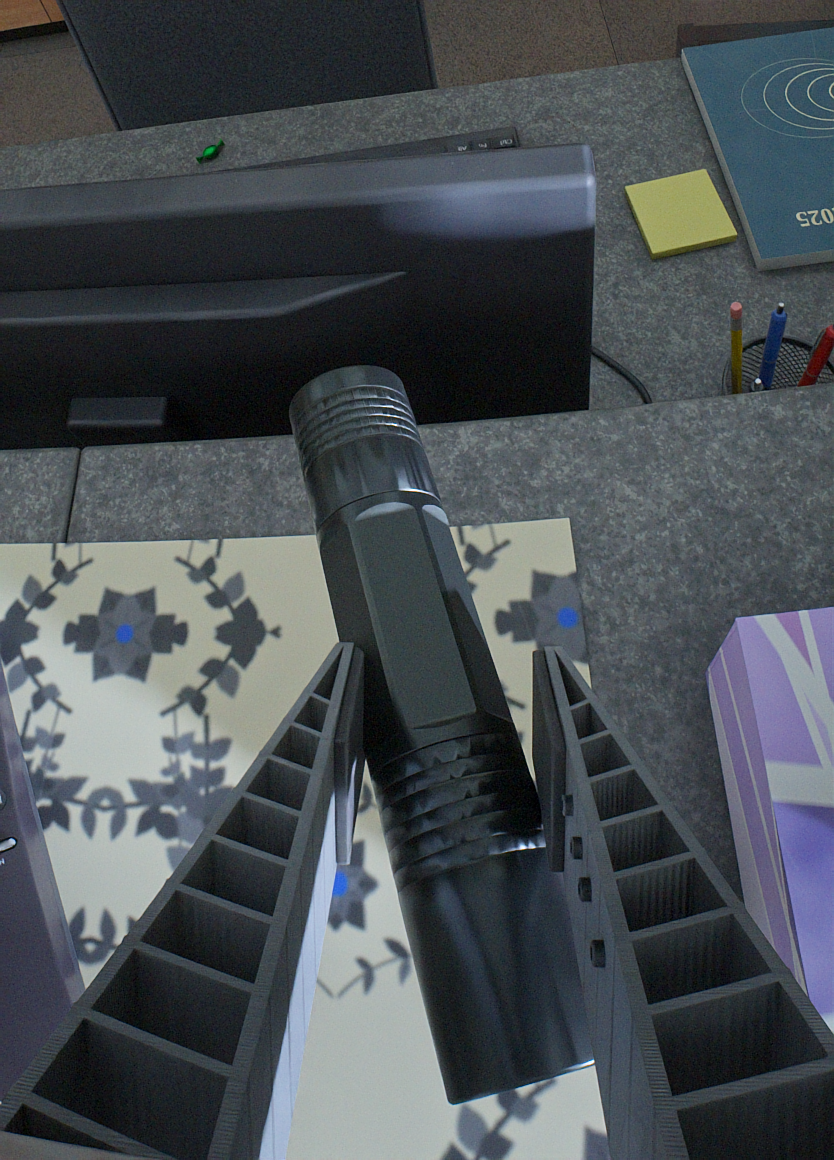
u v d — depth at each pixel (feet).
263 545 1.253
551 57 6.639
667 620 1.087
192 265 1.470
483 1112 0.793
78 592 1.258
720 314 2.491
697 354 2.430
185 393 1.658
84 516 1.342
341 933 0.929
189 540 1.279
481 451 1.287
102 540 1.311
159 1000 0.260
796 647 0.830
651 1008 0.233
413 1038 0.848
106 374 1.629
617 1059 0.249
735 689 0.880
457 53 6.864
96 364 1.604
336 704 0.440
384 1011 0.870
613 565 1.146
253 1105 0.218
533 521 1.199
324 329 1.492
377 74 3.966
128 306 1.499
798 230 2.539
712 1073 0.232
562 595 1.128
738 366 2.021
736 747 0.887
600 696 1.047
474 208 1.312
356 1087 0.827
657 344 2.475
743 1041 0.235
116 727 1.126
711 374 2.384
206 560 1.255
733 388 2.091
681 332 2.482
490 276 1.433
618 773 0.365
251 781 0.370
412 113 3.226
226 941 0.286
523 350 1.591
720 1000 0.235
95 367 1.613
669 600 1.102
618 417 1.275
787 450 1.189
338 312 1.469
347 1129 0.803
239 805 0.356
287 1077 0.267
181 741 1.101
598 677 1.062
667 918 0.298
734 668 0.880
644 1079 0.213
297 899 0.301
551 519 1.195
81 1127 0.198
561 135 3.024
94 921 0.977
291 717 0.427
